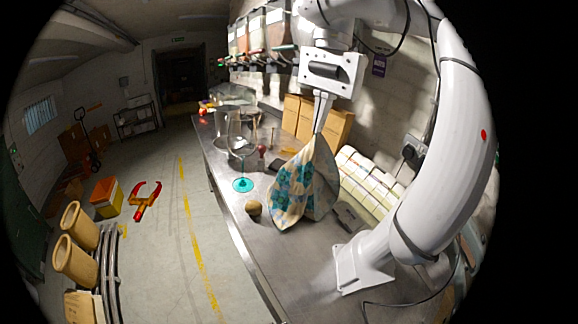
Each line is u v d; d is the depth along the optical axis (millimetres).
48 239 629
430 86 197
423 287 136
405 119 353
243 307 789
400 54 253
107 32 795
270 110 1202
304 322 190
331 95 252
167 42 2320
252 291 889
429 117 240
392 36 238
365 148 577
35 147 739
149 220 1330
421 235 66
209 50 2853
